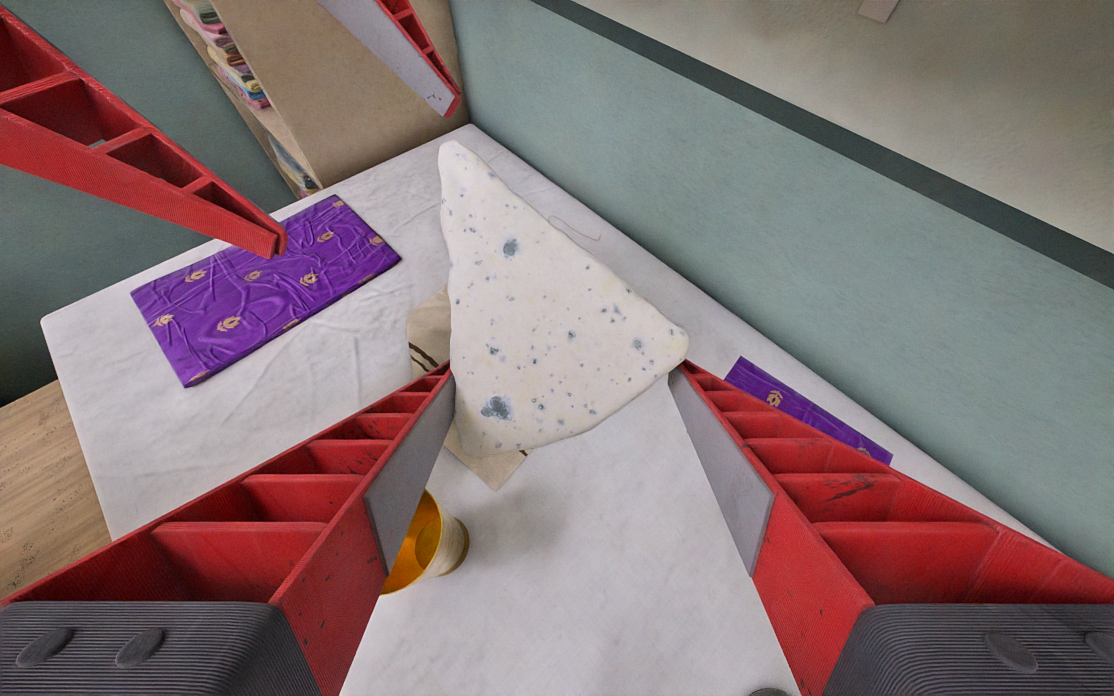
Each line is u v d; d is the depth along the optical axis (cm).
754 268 49.3
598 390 12.5
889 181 33.8
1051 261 29.3
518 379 12.7
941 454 45.3
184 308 51.3
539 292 12.6
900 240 35.8
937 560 6.9
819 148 36.2
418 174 68.2
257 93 80.3
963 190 30.6
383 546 8.3
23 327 99.1
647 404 47.4
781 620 7.4
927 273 35.7
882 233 36.5
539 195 66.3
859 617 5.4
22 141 7.8
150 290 52.4
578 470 43.1
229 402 45.9
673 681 34.1
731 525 9.3
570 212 64.4
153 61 85.5
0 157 8.2
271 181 116.5
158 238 106.5
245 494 8.2
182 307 51.3
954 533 6.6
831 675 6.0
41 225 89.8
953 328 36.8
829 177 37.0
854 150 34.3
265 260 56.3
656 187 53.4
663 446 44.8
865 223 37.1
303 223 60.3
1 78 8.3
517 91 63.0
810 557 6.5
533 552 38.9
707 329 53.2
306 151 62.4
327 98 59.6
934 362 39.9
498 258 12.5
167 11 82.4
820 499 8.1
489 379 12.7
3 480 45.8
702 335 52.7
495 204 12.4
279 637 5.4
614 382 12.6
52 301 99.8
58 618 5.3
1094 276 28.2
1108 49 22.5
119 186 8.8
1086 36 22.8
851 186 36.1
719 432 10.0
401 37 14.4
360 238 58.8
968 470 44.0
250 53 50.5
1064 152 25.9
